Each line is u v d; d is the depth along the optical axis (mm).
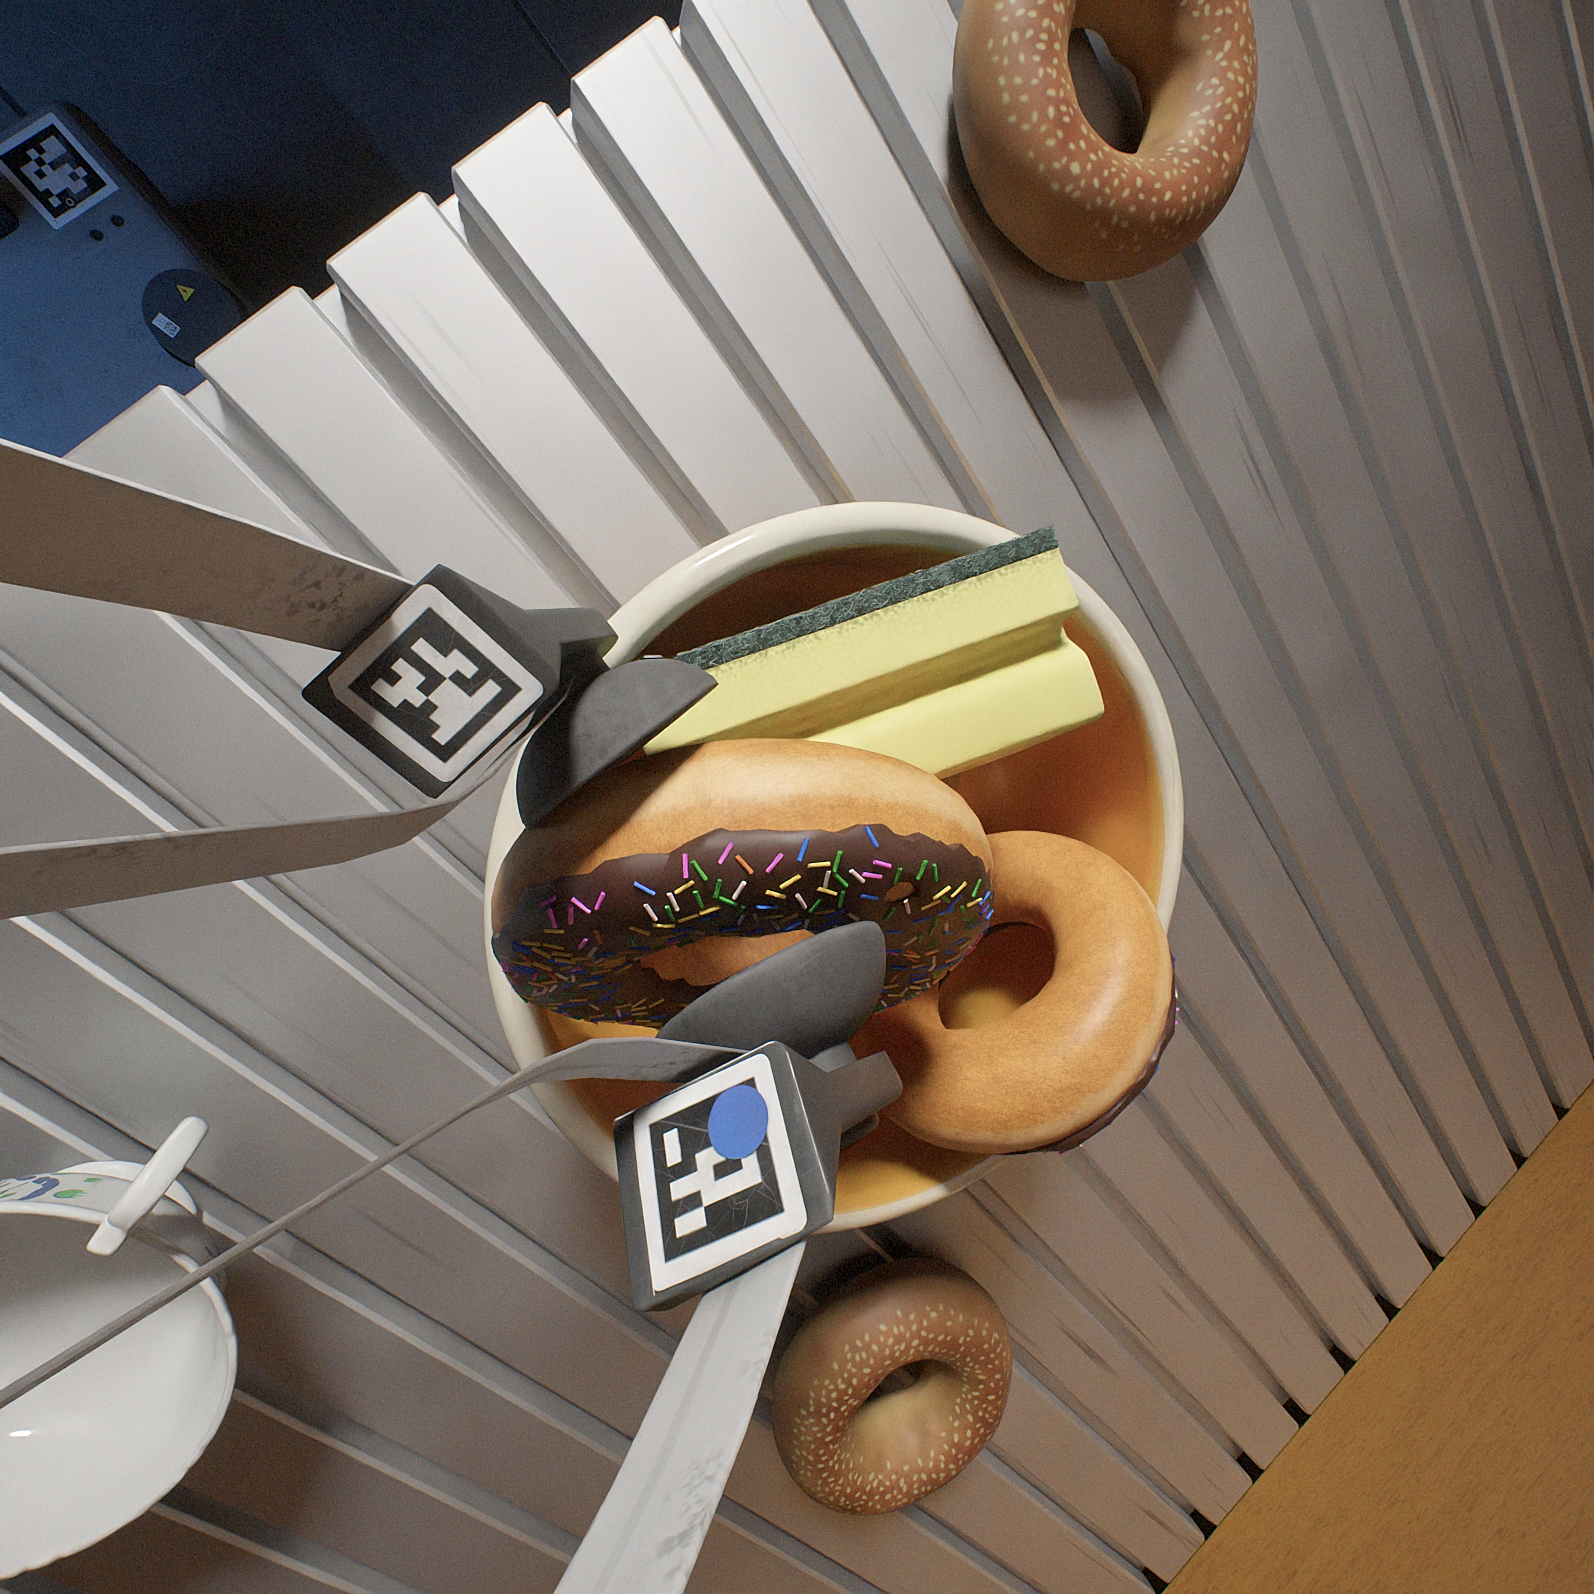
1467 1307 418
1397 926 368
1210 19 214
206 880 54
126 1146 215
